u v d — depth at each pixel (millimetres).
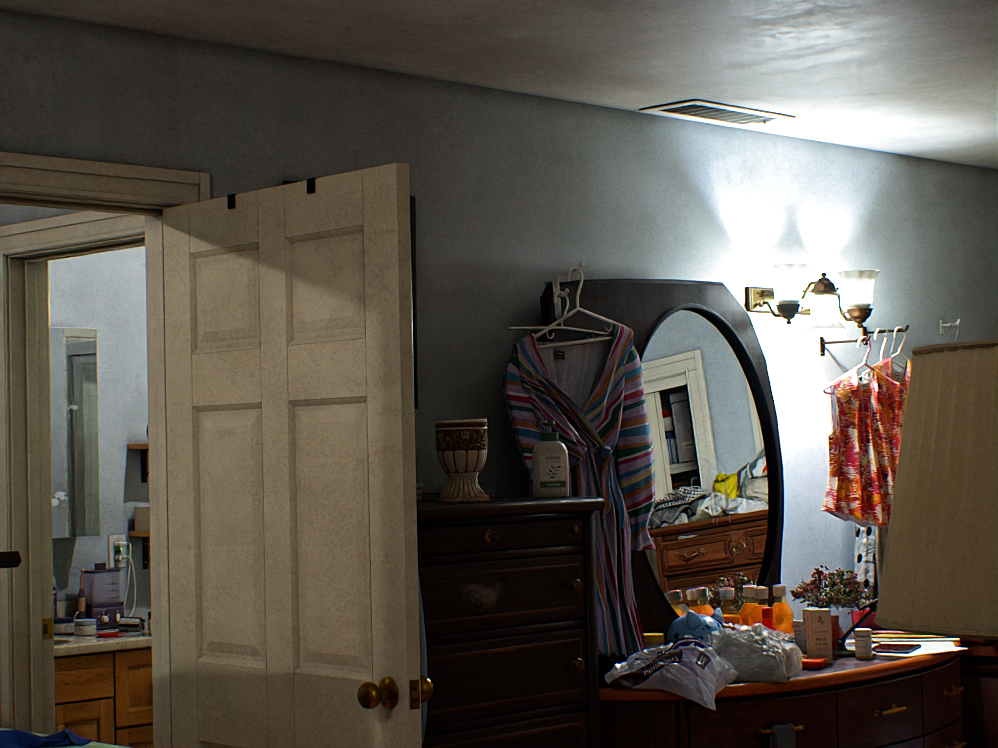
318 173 5021
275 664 4308
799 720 5283
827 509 6288
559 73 5290
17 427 5709
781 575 6326
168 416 4638
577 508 4982
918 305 6965
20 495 5706
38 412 5749
